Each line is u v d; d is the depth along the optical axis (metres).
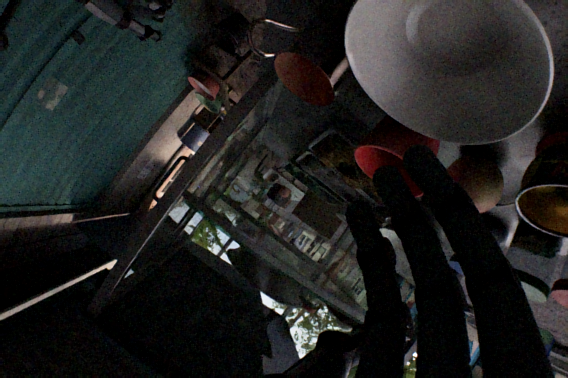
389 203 0.095
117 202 2.540
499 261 0.051
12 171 0.999
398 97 0.215
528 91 0.104
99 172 1.975
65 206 1.693
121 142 2.032
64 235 1.794
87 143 1.580
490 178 0.215
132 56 1.443
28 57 0.752
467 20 0.133
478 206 0.228
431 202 0.077
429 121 0.203
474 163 0.232
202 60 2.337
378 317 0.077
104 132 1.705
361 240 0.098
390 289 0.081
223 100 2.394
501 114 0.137
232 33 1.617
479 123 0.160
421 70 0.199
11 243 1.156
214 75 1.906
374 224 0.098
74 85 1.130
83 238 2.203
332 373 0.061
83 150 1.577
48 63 0.866
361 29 0.170
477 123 0.162
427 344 0.052
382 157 0.326
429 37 0.173
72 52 0.980
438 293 0.066
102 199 2.253
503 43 0.119
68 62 0.991
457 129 0.181
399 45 0.191
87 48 1.043
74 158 1.532
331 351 0.070
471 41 0.145
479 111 0.160
